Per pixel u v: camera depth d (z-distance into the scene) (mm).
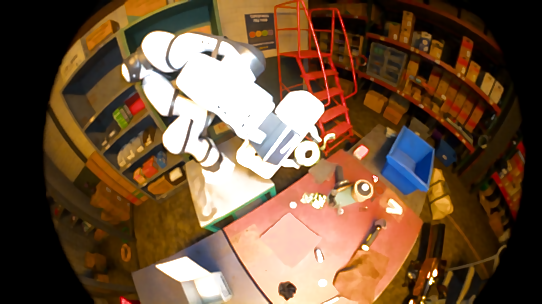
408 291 589
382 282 298
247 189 637
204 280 344
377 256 380
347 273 346
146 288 222
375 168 806
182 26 803
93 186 718
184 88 175
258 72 278
